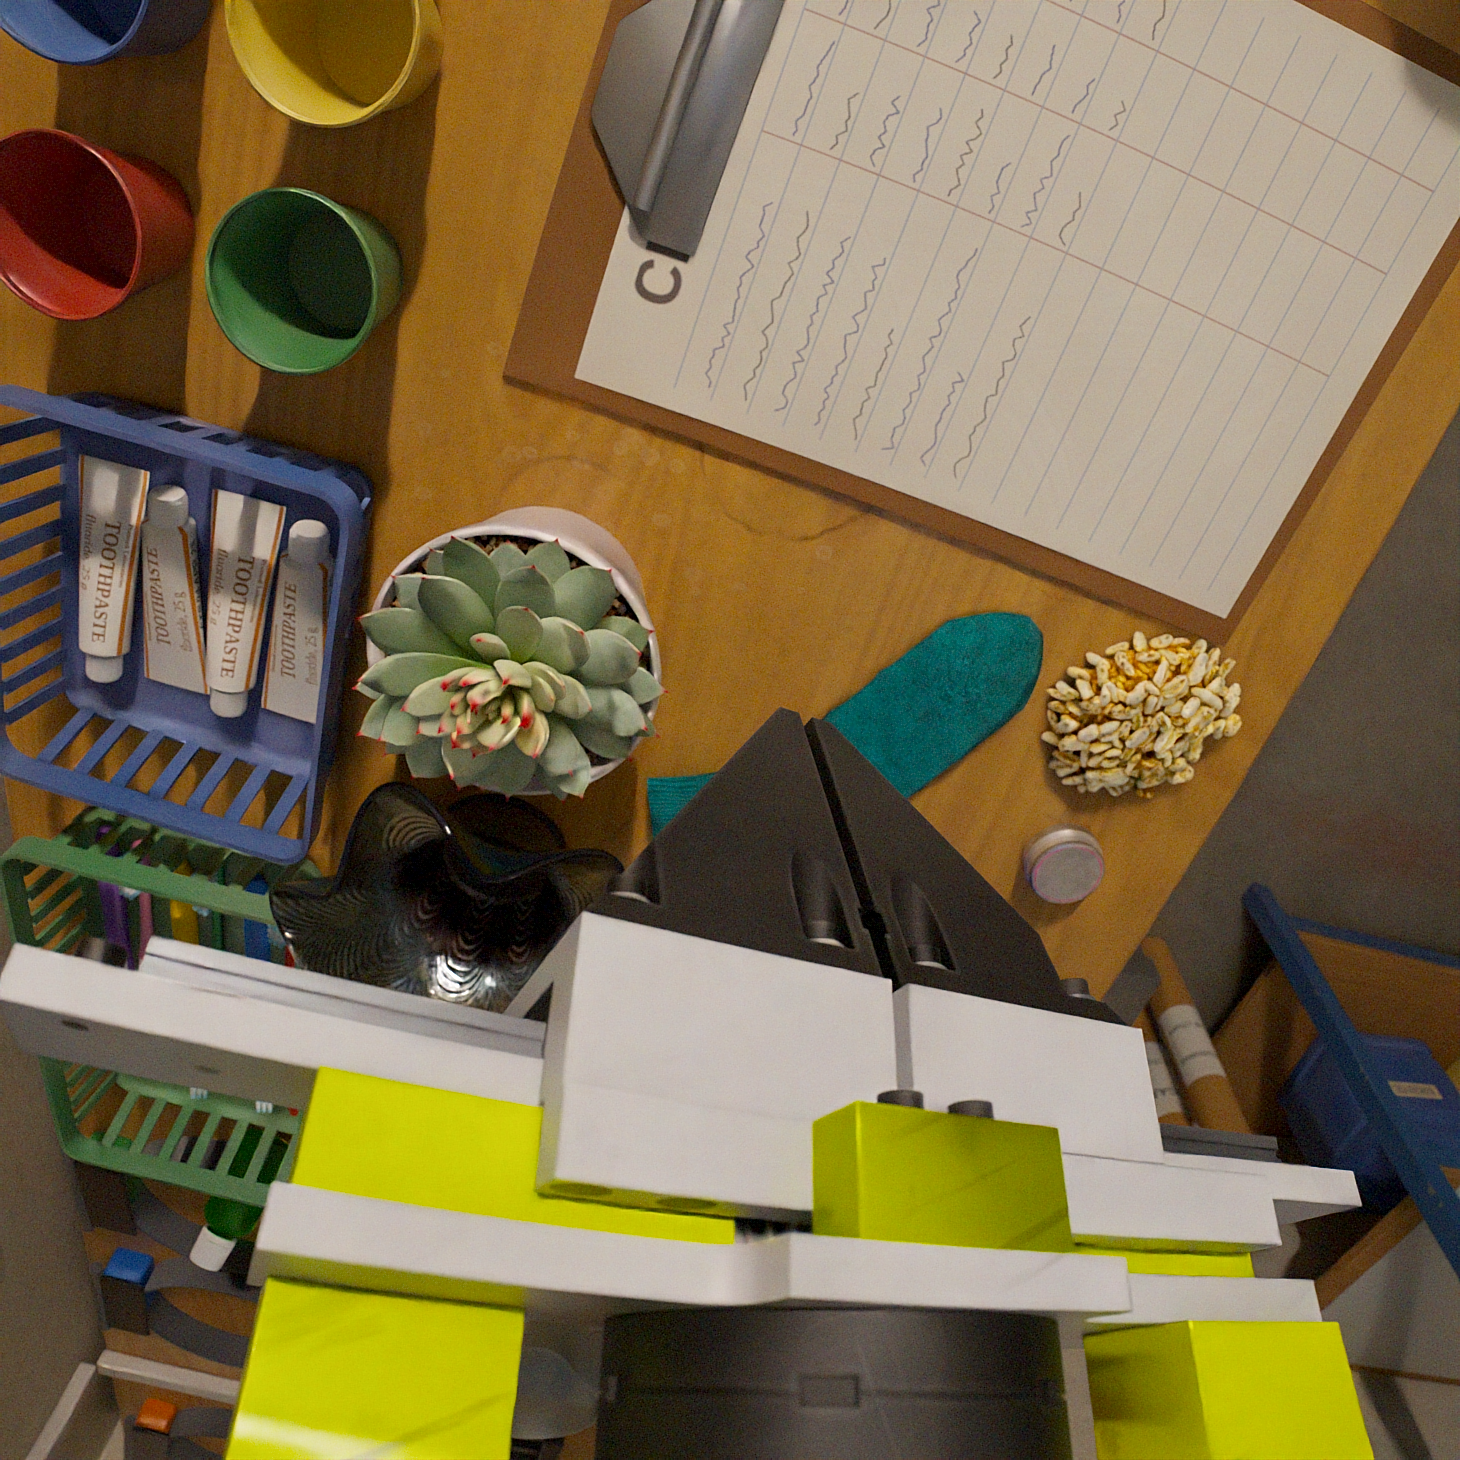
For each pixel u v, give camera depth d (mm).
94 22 305
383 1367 100
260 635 417
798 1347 95
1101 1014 145
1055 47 307
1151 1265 131
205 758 466
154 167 326
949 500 389
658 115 321
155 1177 548
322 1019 105
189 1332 737
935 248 342
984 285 348
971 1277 99
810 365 365
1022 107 317
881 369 365
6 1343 638
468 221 345
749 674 435
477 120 328
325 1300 101
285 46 296
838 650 428
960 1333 97
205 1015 100
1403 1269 1187
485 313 362
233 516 396
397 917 450
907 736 437
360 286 355
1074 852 456
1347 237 332
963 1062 127
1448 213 325
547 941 463
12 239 312
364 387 377
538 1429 794
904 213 337
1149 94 313
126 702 448
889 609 417
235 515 396
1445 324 348
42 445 389
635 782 464
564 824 478
